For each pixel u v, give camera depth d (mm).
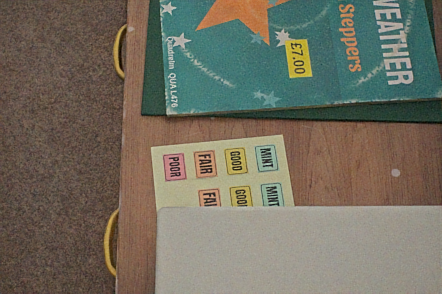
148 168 1172
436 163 1178
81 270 1974
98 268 1976
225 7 1271
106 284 1960
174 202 1150
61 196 2050
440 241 1001
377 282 980
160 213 1015
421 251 996
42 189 2057
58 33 2241
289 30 1255
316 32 1254
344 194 1158
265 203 1149
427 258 992
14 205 2040
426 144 1190
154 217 1142
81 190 2057
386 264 989
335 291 975
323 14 1267
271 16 1265
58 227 2017
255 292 974
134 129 1196
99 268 1976
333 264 989
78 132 2121
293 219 1011
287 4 1274
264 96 1209
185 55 1236
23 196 2049
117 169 2080
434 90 1214
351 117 1202
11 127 2126
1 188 2058
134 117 1204
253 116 1202
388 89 1214
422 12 1269
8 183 2063
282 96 1209
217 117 1205
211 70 1226
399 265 989
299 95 1210
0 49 2220
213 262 989
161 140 1190
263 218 1012
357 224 1009
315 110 1206
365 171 1172
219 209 1017
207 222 1009
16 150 2100
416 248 997
